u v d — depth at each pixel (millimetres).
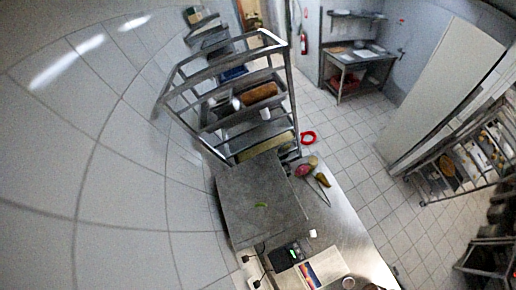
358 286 627
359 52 1905
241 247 482
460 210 1528
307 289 632
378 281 630
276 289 596
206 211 508
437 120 989
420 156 1258
